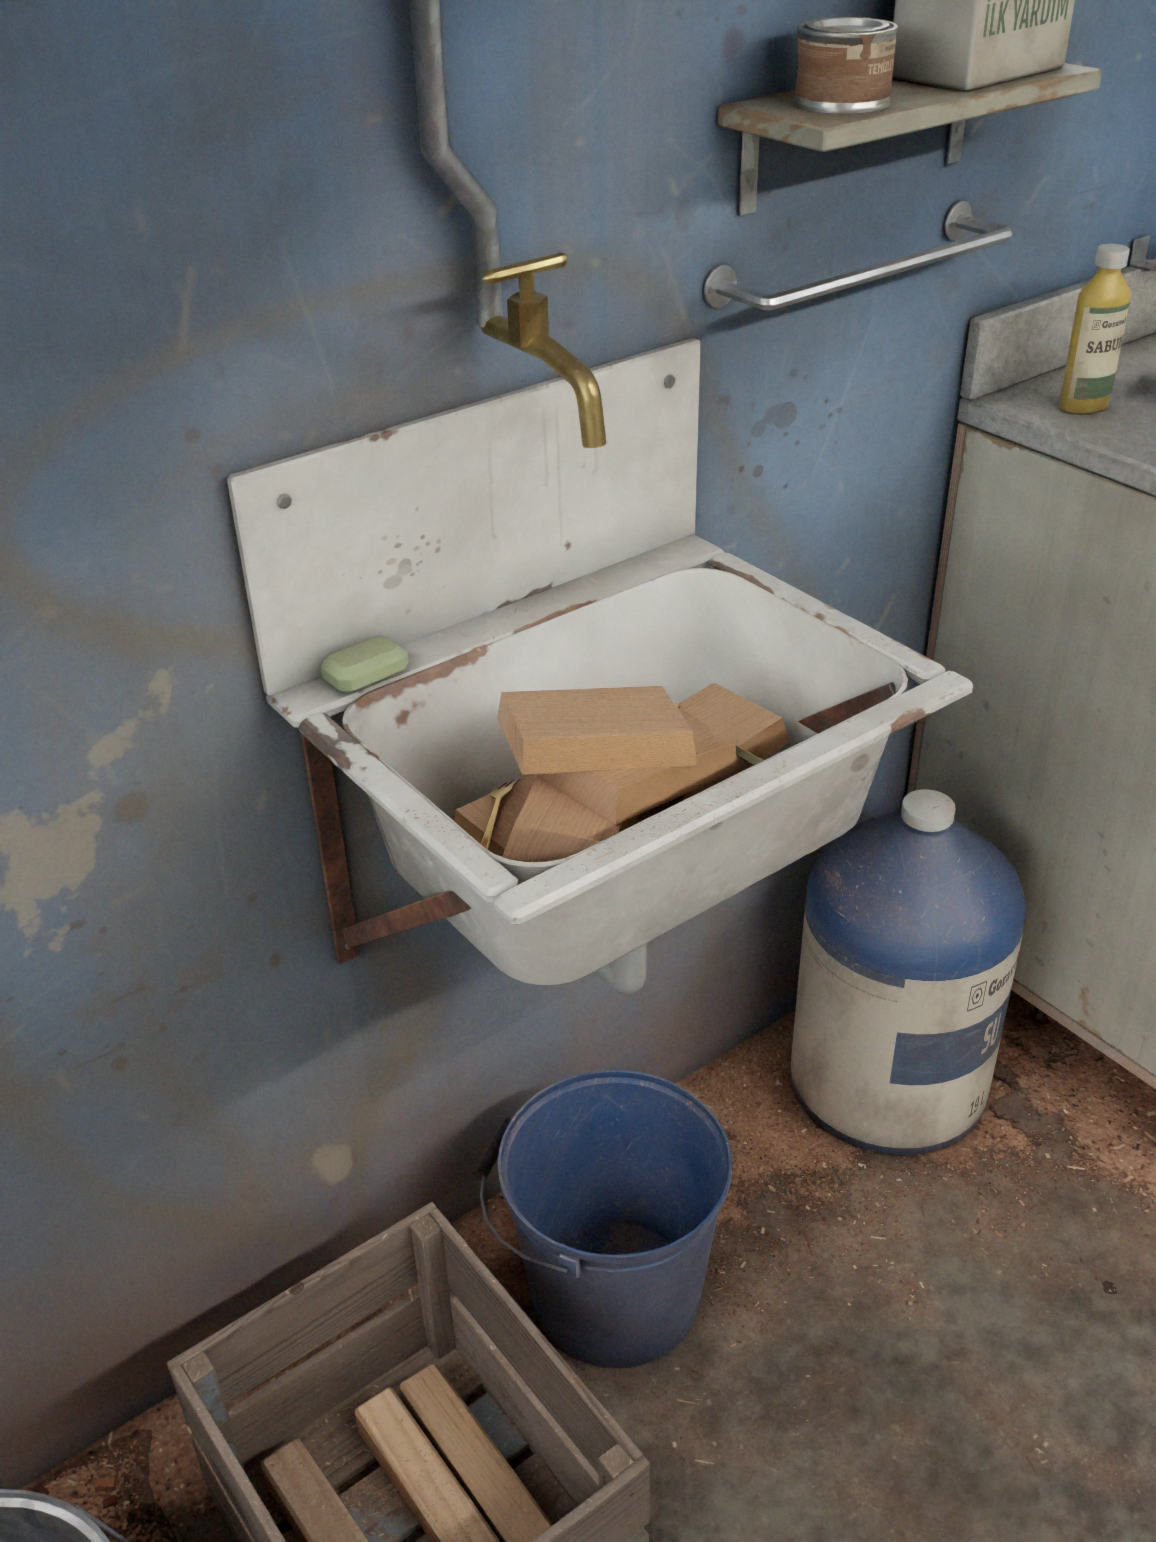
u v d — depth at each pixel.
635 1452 1.302
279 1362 1.478
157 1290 1.511
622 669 1.405
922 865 1.668
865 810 1.933
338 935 1.424
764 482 1.514
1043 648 1.680
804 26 1.221
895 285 1.499
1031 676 1.710
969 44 1.249
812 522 1.592
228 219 1.038
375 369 1.168
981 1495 1.493
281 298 1.091
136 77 0.957
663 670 1.439
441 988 1.568
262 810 1.304
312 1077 1.507
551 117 1.161
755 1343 1.639
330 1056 1.509
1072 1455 1.525
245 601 1.193
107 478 1.072
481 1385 1.596
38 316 0.988
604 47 1.162
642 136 1.223
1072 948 1.822
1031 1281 1.696
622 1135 1.697
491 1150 1.620
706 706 1.351
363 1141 1.605
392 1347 1.592
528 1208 1.661
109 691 1.154
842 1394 1.586
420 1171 1.695
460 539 1.283
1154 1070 1.786
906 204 1.454
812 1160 1.845
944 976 1.663
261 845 1.322
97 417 1.046
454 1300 1.574
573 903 1.088
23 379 1.002
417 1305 1.584
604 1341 1.577
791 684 1.371
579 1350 1.607
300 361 1.124
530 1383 1.457
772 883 1.875
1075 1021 1.868
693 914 1.212
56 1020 1.271
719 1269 1.718
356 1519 1.475
